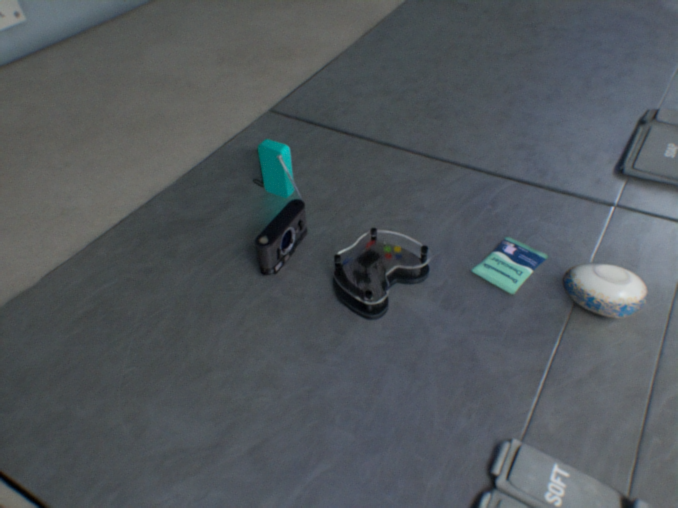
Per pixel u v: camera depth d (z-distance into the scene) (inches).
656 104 51.02
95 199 45.43
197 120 53.97
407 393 30.77
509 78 56.38
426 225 40.90
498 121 50.75
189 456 28.88
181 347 33.87
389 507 26.57
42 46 66.85
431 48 62.44
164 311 36.05
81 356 33.86
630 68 56.05
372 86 56.95
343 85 57.43
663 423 29.17
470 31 64.92
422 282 36.74
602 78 55.05
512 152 47.10
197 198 44.65
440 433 29.04
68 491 28.10
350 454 28.44
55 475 28.72
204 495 27.44
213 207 43.71
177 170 47.97
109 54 65.19
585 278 32.98
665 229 39.36
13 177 48.08
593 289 32.59
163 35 68.69
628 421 29.27
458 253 38.59
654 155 44.44
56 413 31.21
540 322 33.95
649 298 35.00
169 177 47.26
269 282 37.43
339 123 52.07
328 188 44.82
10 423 30.99
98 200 45.32
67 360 33.72
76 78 61.05
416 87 56.27
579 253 38.05
